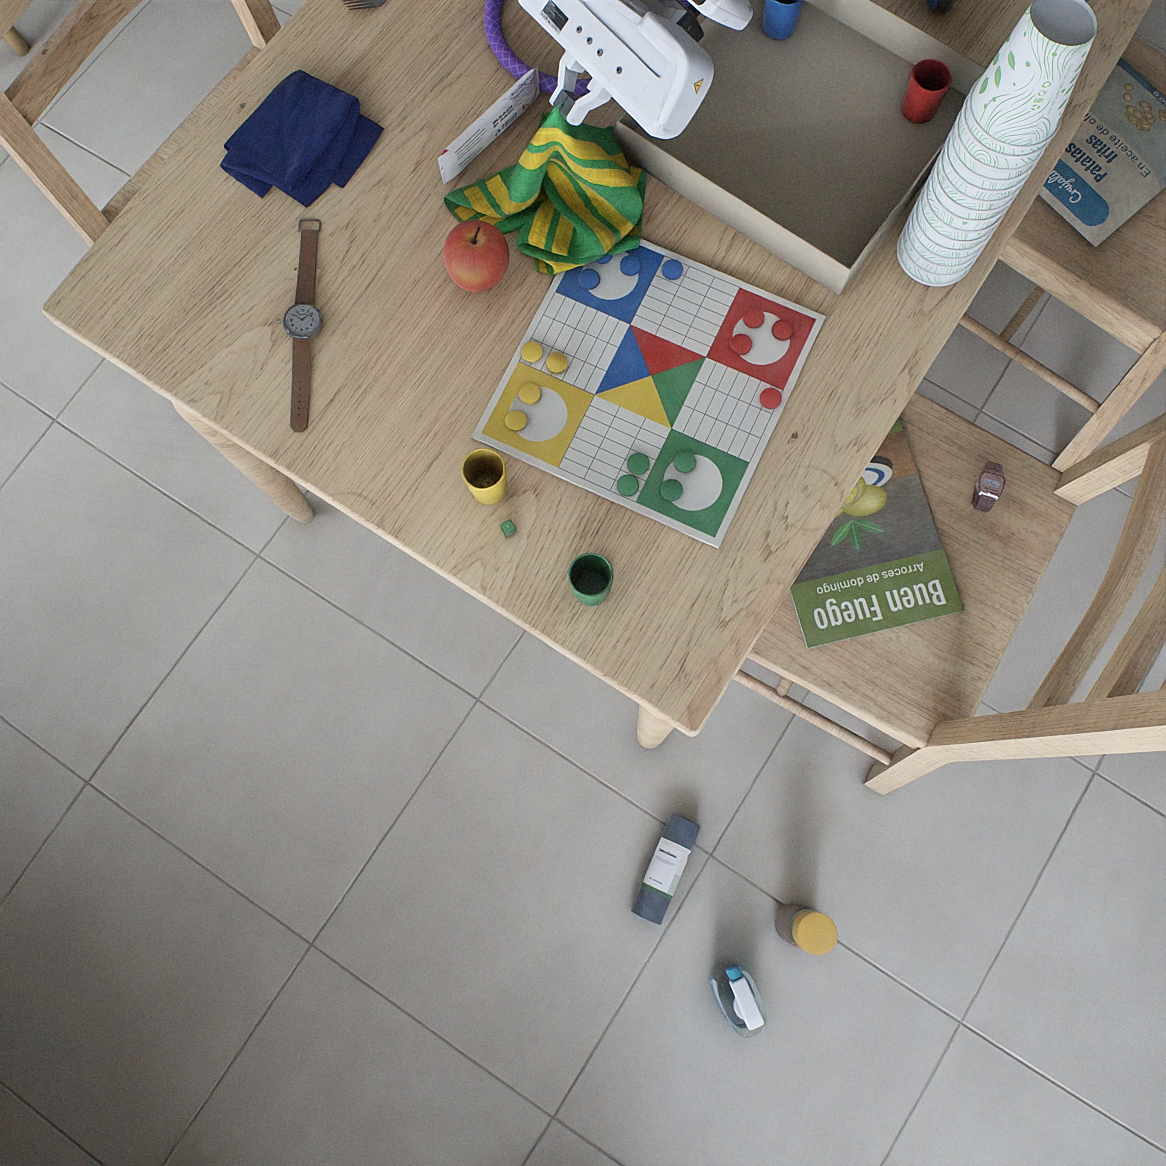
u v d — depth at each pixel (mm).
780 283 1093
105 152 1983
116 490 1823
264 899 1665
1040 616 1779
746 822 1696
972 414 1864
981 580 1324
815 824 1696
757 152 1126
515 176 1054
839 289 1078
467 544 1025
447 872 1676
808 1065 1612
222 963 1642
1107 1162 1577
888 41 1149
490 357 1072
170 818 1694
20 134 1230
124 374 1874
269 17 1457
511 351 1074
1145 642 940
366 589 1784
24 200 1959
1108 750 928
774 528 1031
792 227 1105
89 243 1447
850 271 1044
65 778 1707
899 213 1095
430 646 1761
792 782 1712
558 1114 1594
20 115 1215
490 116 1091
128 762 1714
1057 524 1341
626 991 1636
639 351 1069
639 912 1619
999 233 1108
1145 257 1432
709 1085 1605
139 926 1654
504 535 1028
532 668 1753
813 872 1679
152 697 1739
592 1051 1615
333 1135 1584
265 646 1760
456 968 1642
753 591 1015
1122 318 1444
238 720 1731
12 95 1199
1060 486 1335
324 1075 1605
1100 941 1656
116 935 1650
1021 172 916
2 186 1967
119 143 1988
